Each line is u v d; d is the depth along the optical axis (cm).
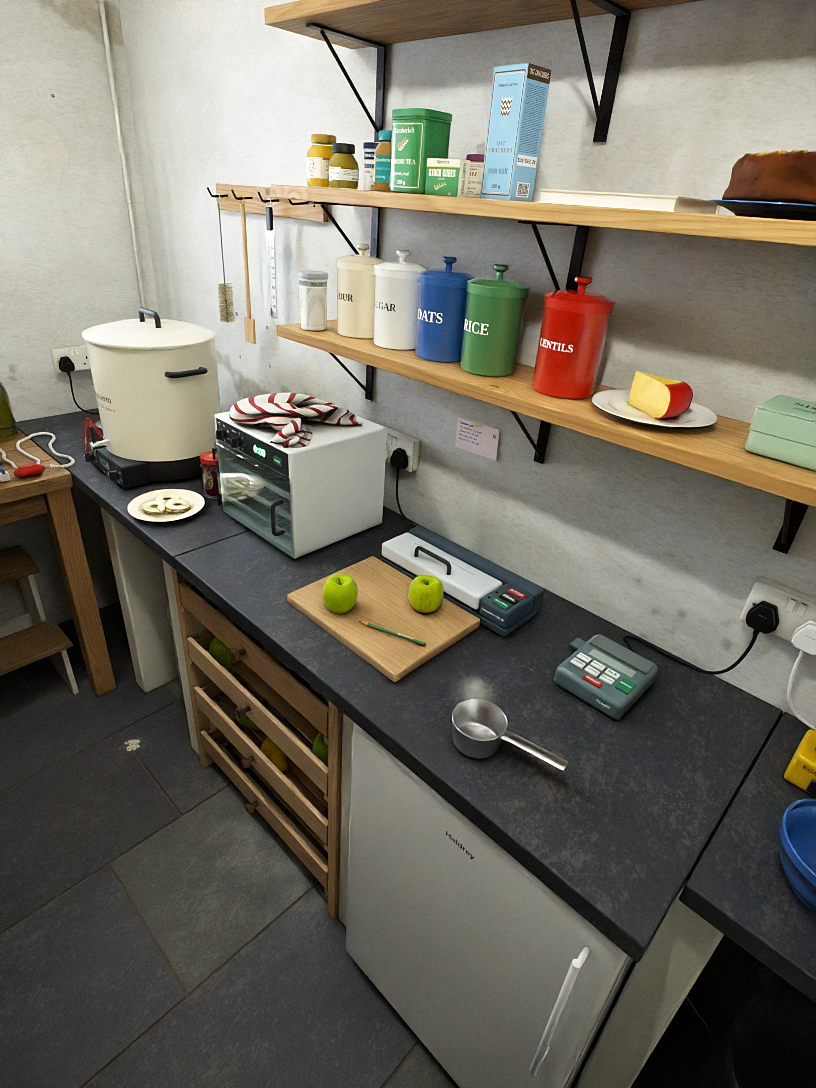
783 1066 101.6
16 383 211.7
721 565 113.0
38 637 215.4
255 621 125.4
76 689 223.3
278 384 195.5
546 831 87.5
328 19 112.1
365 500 156.6
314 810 147.5
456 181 105.7
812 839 85.6
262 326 191.2
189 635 172.3
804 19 81.7
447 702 108.8
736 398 102.3
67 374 222.4
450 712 106.7
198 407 174.7
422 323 122.7
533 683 114.6
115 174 208.7
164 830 179.0
